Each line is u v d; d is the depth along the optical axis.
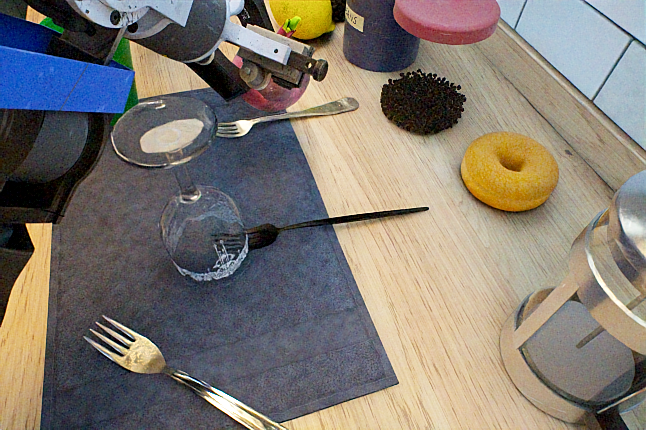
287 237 0.419
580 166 0.497
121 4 0.180
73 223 0.420
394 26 0.541
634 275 0.227
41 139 0.185
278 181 0.462
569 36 0.492
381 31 0.547
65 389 0.328
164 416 0.319
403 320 0.376
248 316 0.368
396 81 0.554
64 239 0.408
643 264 0.213
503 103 0.562
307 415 0.327
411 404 0.334
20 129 0.169
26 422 0.318
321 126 0.523
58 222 0.219
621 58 0.441
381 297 0.388
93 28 0.213
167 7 0.204
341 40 0.638
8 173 0.178
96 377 0.334
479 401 0.338
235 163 0.475
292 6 0.574
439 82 0.584
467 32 0.417
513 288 0.399
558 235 0.437
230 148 0.489
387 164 0.488
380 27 0.543
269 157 0.483
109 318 0.352
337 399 0.331
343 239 0.425
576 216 0.453
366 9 0.535
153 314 0.367
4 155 0.169
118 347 0.343
